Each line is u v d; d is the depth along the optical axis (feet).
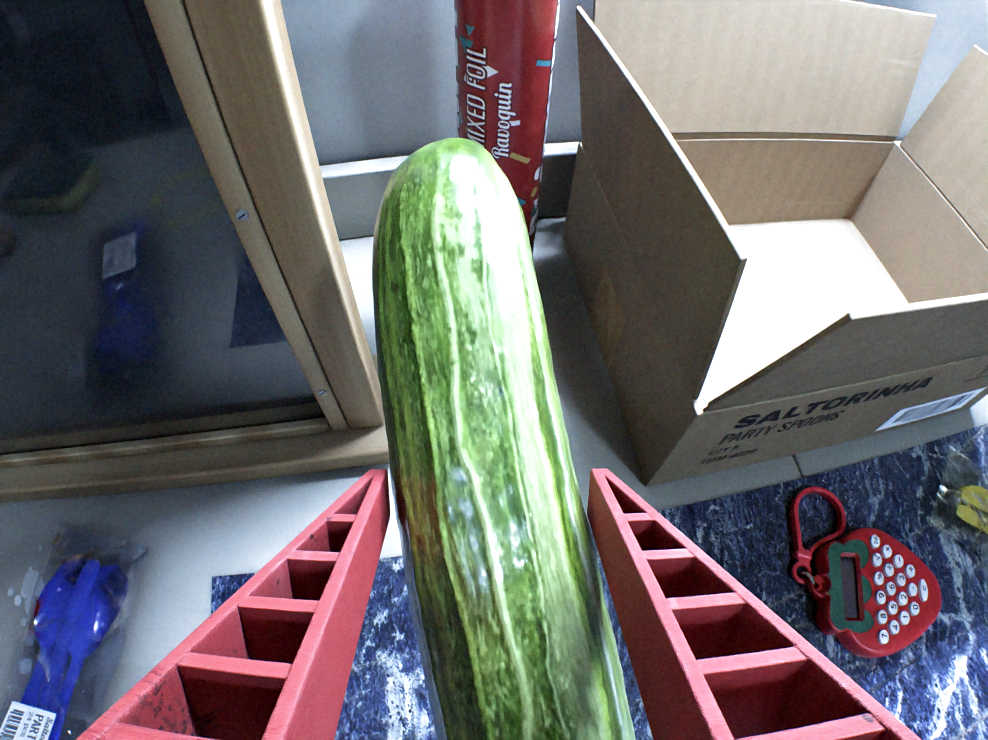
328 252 0.695
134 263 0.728
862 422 1.081
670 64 1.138
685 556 0.307
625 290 1.095
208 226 0.706
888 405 1.027
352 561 0.306
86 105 0.518
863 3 1.074
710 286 0.679
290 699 0.197
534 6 0.705
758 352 1.304
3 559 0.956
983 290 1.147
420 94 1.244
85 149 0.562
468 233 0.419
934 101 1.211
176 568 0.987
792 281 1.446
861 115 1.284
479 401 0.390
